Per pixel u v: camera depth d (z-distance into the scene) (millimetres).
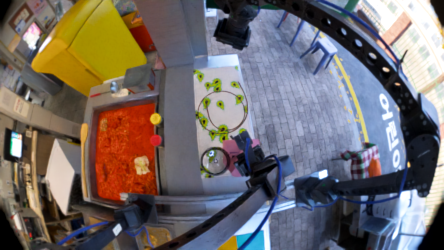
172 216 460
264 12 2301
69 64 663
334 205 1201
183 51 622
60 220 549
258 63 1841
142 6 351
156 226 467
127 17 1225
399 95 76
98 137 701
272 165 308
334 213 1161
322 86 1748
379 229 403
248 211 189
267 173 257
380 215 492
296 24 2220
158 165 653
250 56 1880
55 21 1388
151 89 736
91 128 673
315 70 1741
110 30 964
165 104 646
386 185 116
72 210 515
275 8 469
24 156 381
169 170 549
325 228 1101
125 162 660
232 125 613
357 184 210
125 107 773
